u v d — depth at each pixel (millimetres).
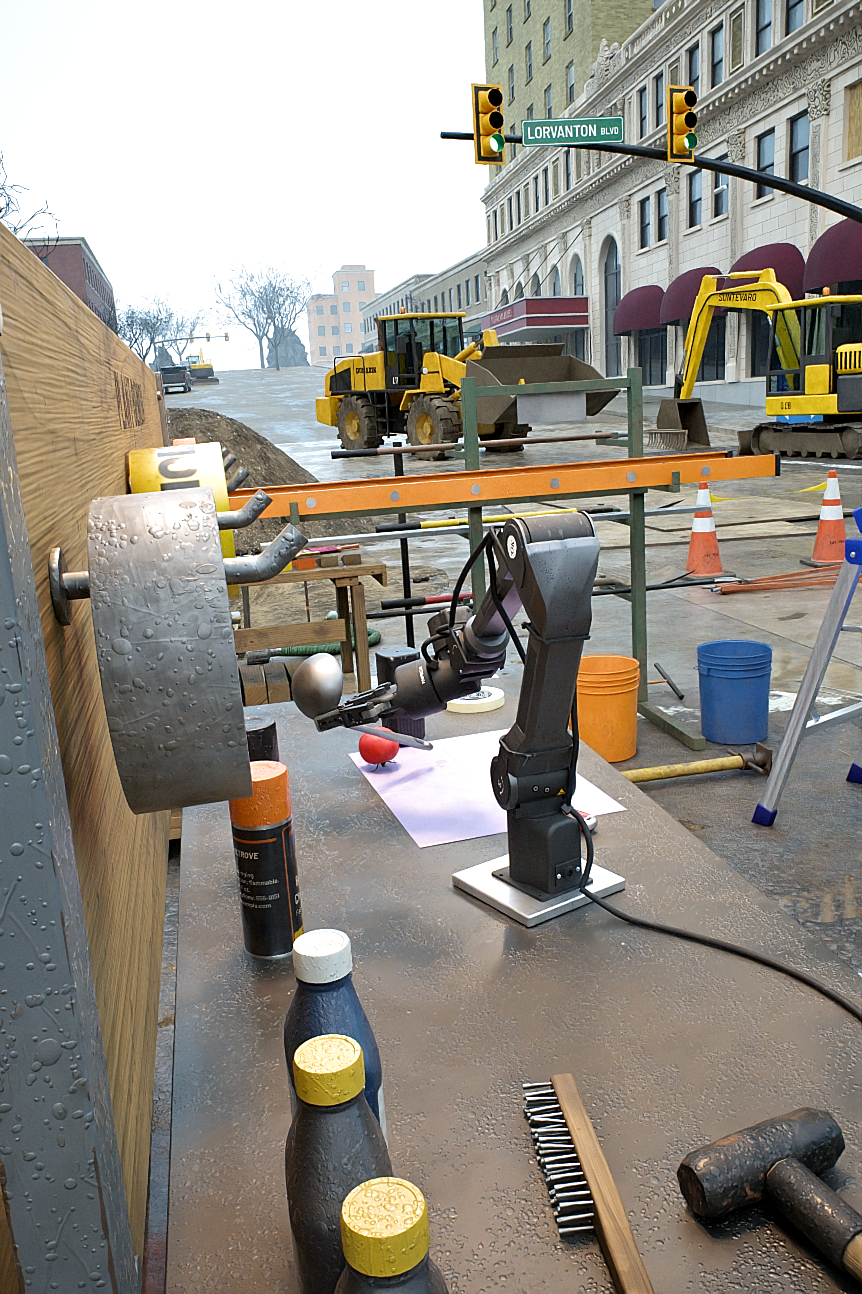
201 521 408
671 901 1207
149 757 397
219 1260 737
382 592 8261
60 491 482
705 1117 849
